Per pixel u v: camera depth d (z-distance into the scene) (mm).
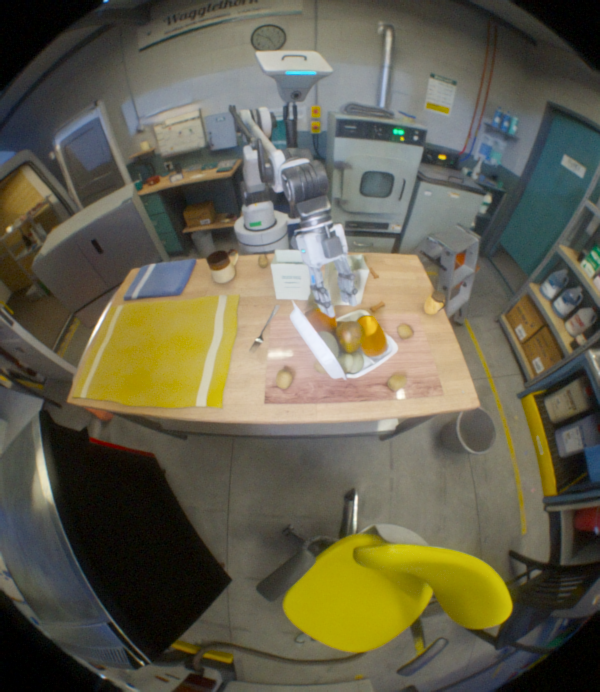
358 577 528
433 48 818
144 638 173
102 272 1281
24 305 2145
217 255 797
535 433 1164
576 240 1038
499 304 1925
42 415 462
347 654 536
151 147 1581
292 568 450
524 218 1649
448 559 300
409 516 1029
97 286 1316
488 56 672
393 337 677
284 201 2316
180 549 676
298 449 1271
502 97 1017
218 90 1252
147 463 973
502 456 1157
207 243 2217
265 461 1230
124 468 768
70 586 172
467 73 940
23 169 879
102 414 1243
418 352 646
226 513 1054
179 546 688
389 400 570
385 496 1105
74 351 1647
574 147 711
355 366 554
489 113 1229
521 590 393
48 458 392
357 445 1278
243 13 602
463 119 1376
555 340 1192
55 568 186
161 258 1539
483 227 2241
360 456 1241
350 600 484
